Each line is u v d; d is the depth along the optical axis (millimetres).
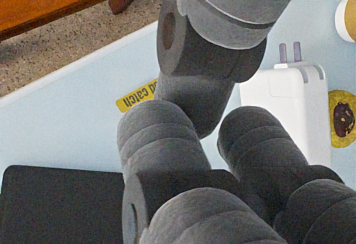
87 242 239
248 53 89
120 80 246
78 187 232
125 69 247
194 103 94
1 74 840
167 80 93
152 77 257
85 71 235
